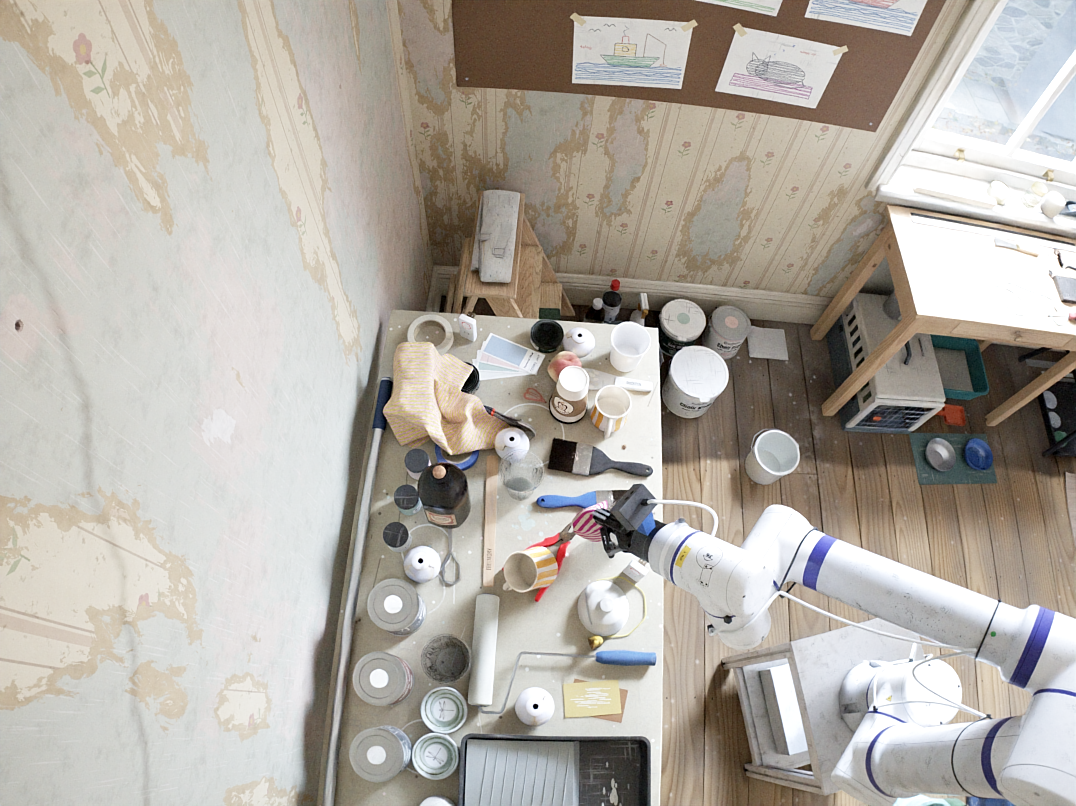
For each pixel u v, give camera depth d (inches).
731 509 91.03
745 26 59.60
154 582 26.07
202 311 29.74
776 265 93.96
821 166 75.68
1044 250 76.95
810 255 91.15
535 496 58.74
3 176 15.64
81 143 19.12
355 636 52.48
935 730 38.66
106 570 22.38
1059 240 77.89
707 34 60.99
